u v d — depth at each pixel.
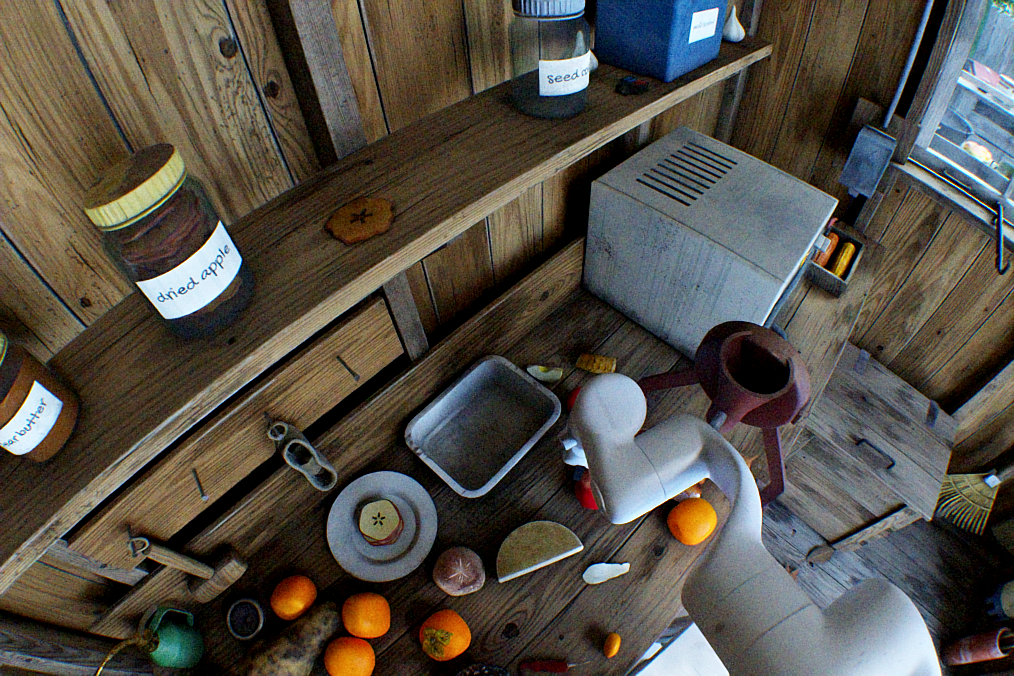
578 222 0.991
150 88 0.313
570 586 0.646
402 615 0.634
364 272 0.332
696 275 0.722
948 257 0.935
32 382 0.225
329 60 0.369
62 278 0.336
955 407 1.086
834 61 0.902
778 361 0.479
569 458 0.607
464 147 0.431
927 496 0.944
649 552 0.665
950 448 1.011
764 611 0.264
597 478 0.442
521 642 0.600
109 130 0.306
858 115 0.898
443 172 0.406
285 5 0.317
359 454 0.751
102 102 0.287
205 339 0.306
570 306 0.979
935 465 0.991
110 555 0.450
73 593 0.500
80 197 0.315
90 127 0.291
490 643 0.602
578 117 0.457
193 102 0.351
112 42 0.264
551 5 0.361
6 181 0.252
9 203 0.263
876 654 0.206
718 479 0.420
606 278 0.909
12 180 0.256
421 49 0.491
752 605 0.272
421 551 0.679
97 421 0.267
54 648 0.419
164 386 0.282
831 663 0.213
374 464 0.792
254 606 0.607
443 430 0.821
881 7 0.717
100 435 0.260
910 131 0.811
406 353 0.729
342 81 0.392
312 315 0.316
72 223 0.321
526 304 0.870
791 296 0.738
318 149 0.469
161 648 0.515
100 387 0.286
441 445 0.803
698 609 0.305
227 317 0.317
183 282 0.264
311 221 0.379
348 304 0.336
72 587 0.495
